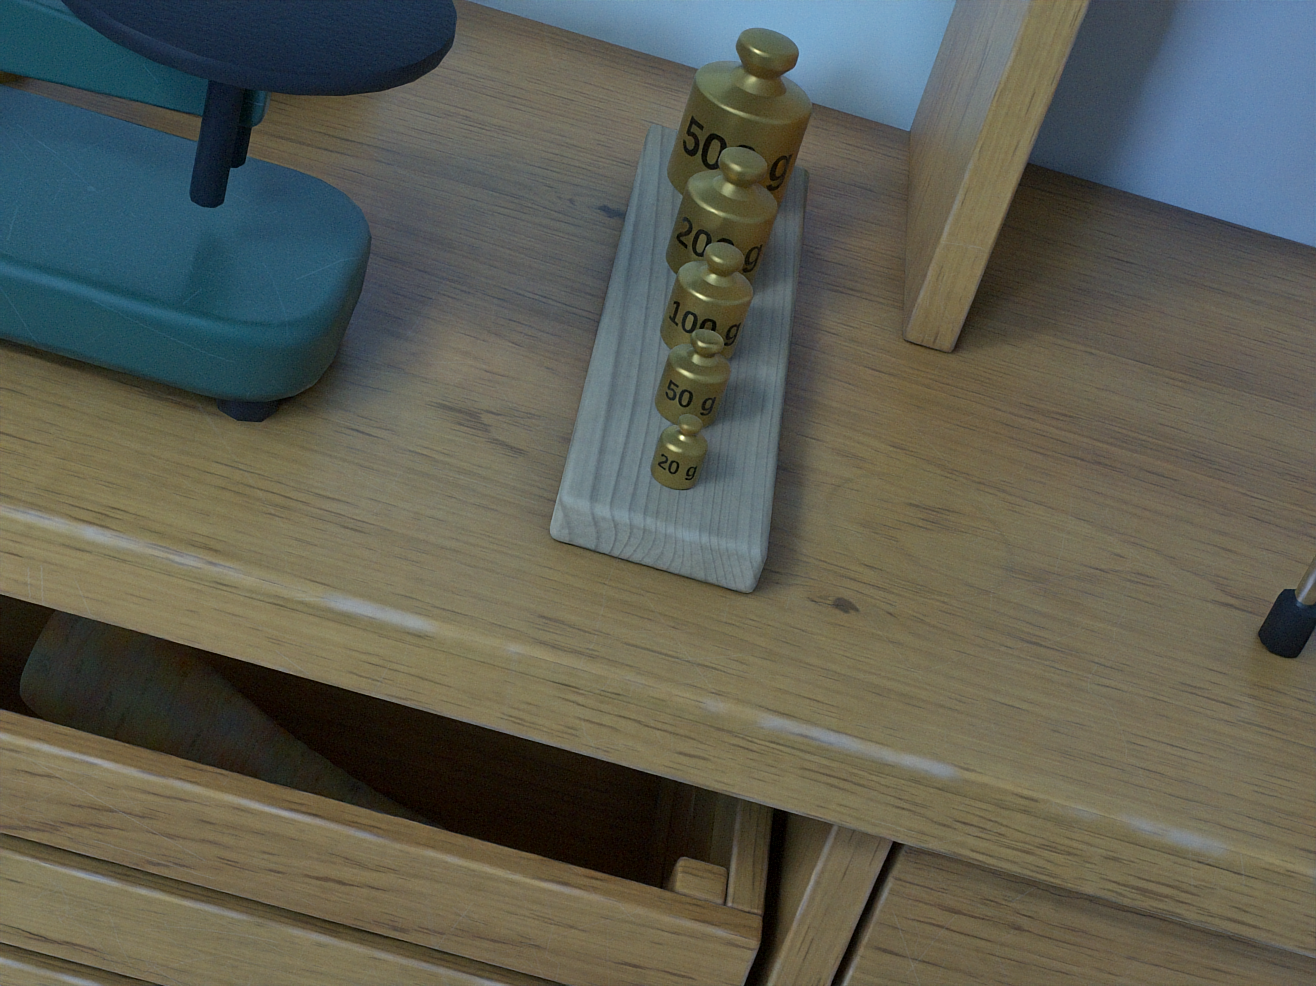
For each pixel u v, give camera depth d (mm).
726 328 743
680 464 685
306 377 689
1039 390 824
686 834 881
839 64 947
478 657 644
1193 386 855
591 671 644
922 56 942
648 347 748
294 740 952
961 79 856
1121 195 965
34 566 642
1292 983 705
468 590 656
